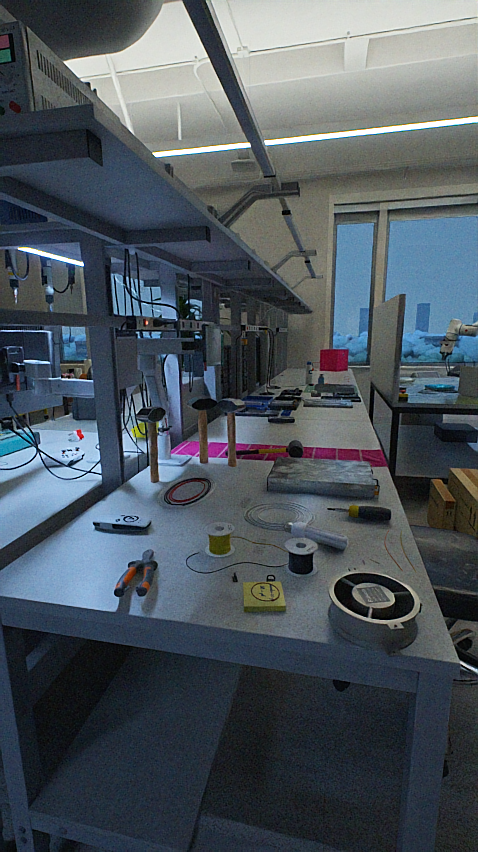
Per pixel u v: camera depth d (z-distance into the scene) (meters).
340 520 1.130
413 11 3.203
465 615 1.250
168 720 1.147
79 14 2.631
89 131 0.618
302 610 0.765
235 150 5.833
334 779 1.268
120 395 1.440
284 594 0.813
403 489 3.587
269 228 5.953
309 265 4.428
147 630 0.765
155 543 1.015
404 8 3.173
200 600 0.797
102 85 4.429
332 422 2.365
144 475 1.505
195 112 4.614
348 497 1.287
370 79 4.048
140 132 5.058
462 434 4.163
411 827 0.730
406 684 0.675
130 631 0.774
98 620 0.777
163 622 0.746
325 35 3.447
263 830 1.141
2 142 0.646
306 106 4.514
